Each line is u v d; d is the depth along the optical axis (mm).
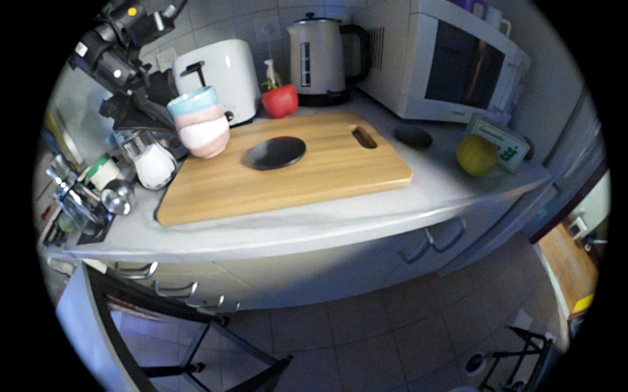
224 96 273
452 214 186
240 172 205
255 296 483
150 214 182
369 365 614
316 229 165
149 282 341
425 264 572
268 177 195
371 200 187
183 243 154
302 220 172
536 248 843
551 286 566
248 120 334
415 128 284
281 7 336
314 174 195
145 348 526
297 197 174
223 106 286
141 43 84
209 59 214
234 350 661
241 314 810
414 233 302
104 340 77
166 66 353
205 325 590
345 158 214
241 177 198
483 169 174
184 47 343
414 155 245
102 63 62
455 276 880
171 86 177
